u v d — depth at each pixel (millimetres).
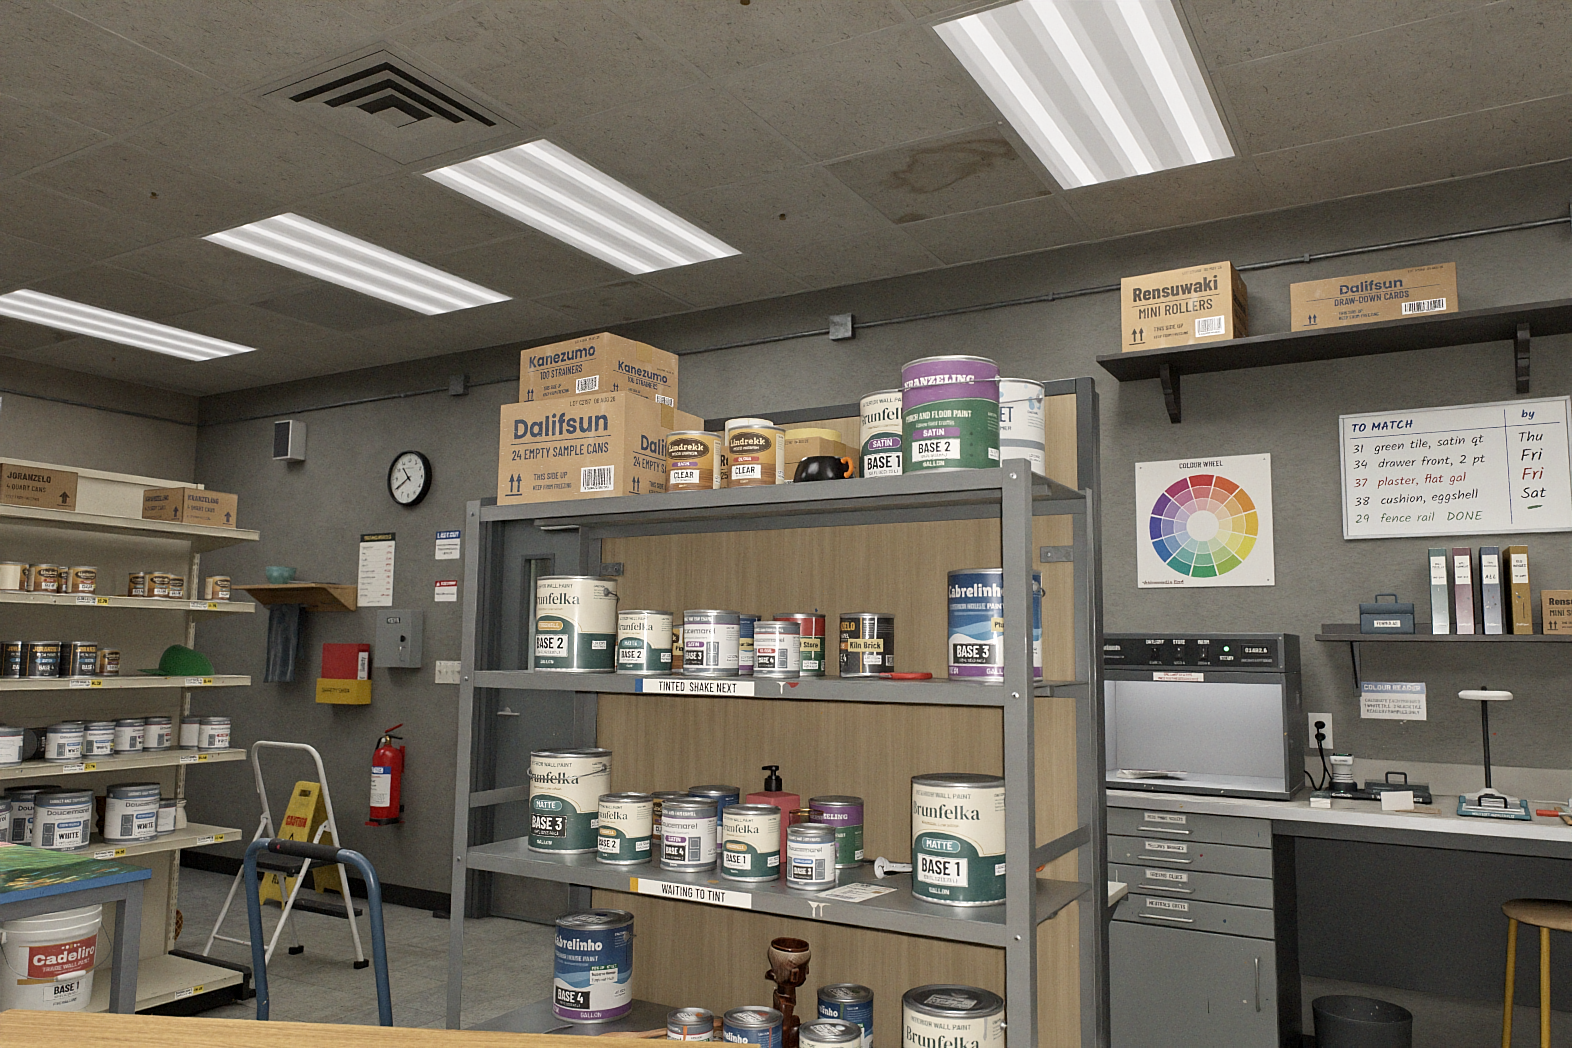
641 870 2090
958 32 2856
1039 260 4400
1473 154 3511
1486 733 3422
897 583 2283
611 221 4145
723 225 4174
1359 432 3766
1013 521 1751
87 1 2765
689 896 1989
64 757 3772
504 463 2363
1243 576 3909
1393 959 3537
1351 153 3518
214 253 4536
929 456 1848
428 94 3193
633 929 2425
